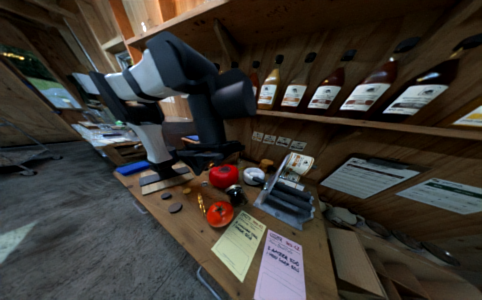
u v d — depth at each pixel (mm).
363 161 431
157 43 109
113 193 1113
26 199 947
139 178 421
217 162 261
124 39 790
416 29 251
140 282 590
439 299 294
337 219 547
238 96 117
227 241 267
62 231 762
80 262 633
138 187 400
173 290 577
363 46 299
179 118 798
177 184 437
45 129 1840
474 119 211
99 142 741
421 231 475
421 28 248
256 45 415
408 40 209
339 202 604
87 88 1582
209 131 164
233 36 390
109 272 610
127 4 704
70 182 1182
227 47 394
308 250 271
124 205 1003
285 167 405
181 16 342
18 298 503
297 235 303
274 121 542
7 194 969
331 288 213
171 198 371
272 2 257
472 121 213
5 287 526
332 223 574
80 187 1135
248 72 481
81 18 1046
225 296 579
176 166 549
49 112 1807
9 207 869
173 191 402
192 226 292
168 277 619
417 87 229
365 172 448
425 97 229
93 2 849
